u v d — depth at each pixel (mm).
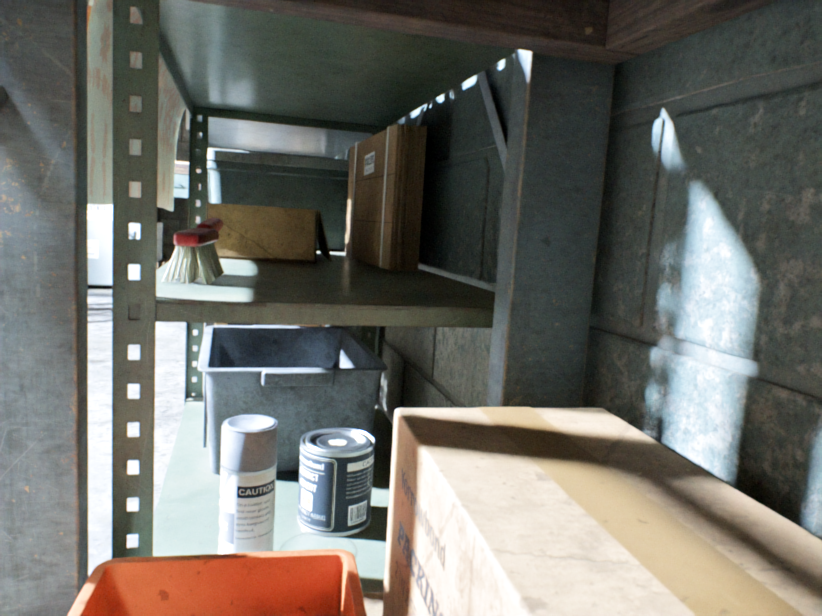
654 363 553
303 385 1047
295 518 933
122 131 563
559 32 530
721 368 481
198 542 849
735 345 464
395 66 932
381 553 851
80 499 524
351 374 1093
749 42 459
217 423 1046
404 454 477
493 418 503
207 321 609
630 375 586
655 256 563
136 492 611
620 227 608
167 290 660
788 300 420
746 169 458
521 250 591
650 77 569
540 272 599
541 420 506
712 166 491
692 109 522
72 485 515
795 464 411
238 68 1011
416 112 1330
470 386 983
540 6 523
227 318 613
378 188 1189
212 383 1032
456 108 1083
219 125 1700
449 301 722
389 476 1110
